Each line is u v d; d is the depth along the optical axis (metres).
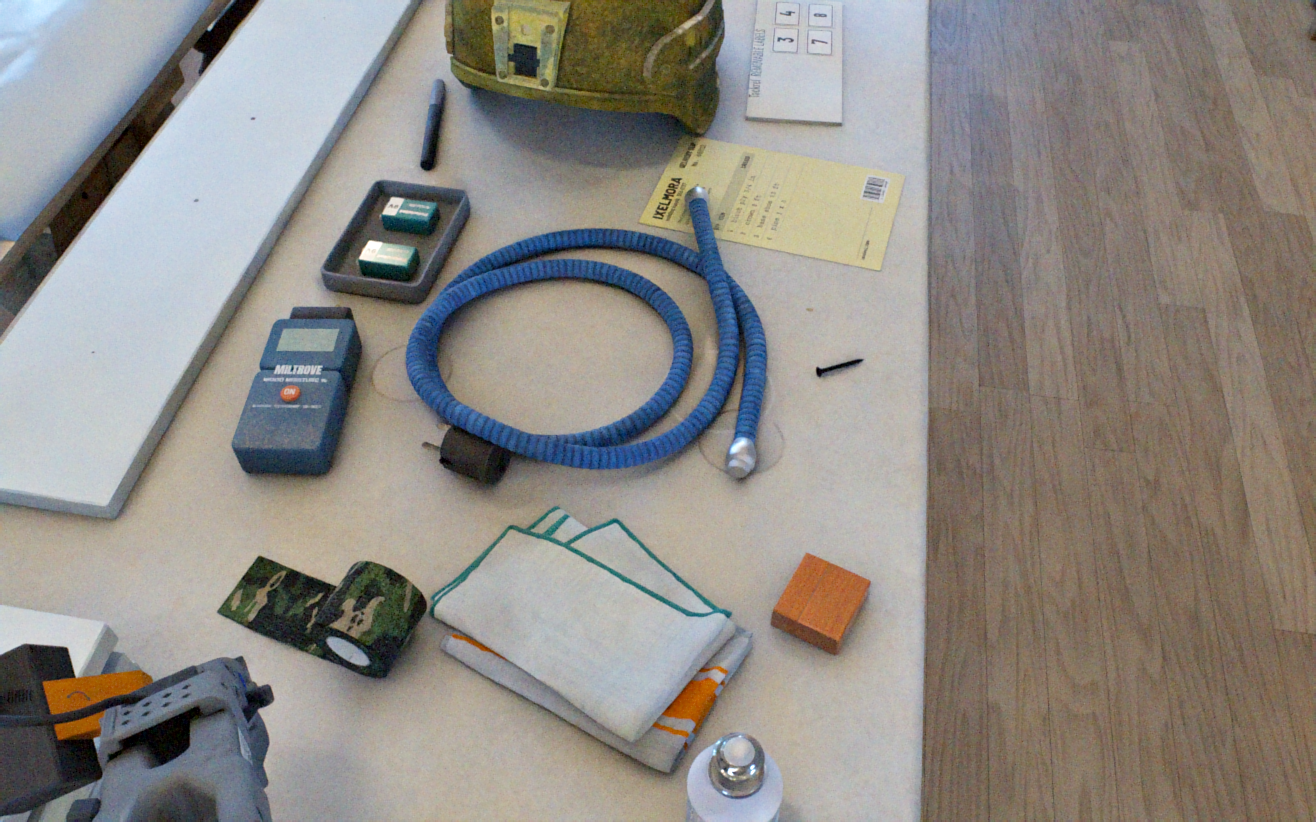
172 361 0.857
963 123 2.391
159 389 0.838
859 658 0.712
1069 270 2.083
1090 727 1.486
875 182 1.030
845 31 1.205
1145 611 1.603
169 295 0.906
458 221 0.972
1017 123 2.392
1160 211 2.199
